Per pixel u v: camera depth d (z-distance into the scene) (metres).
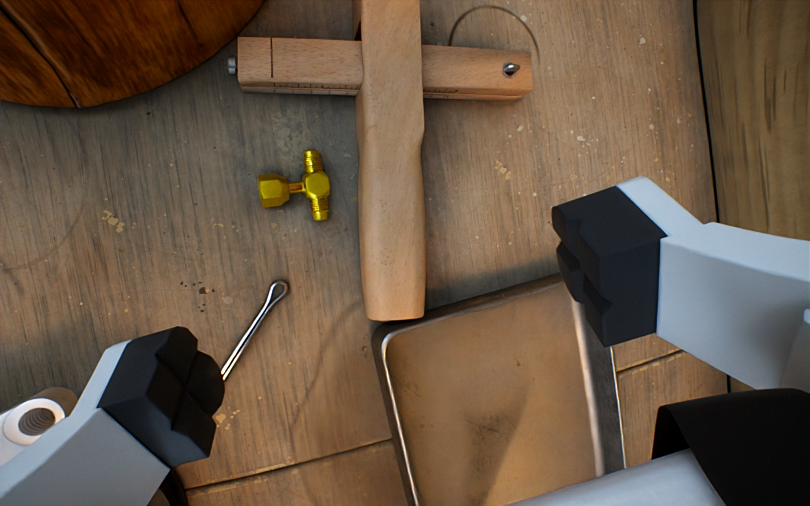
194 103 0.244
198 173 0.246
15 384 0.224
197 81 0.244
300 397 0.265
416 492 0.255
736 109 0.324
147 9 0.184
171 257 0.244
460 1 0.285
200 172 0.247
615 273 0.059
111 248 0.235
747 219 0.329
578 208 0.067
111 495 0.066
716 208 0.375
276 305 0.260
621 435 0.295
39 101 0.211
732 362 0.056
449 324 0.286
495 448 0.297
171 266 0.244
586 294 0.068
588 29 0.313
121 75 0.209
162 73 0.223
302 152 0.261
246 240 0.254
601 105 0.317
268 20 0.254
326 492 0.271
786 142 0.299
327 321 0.268
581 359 0.313
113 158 0.234
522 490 0.305
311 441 0.268
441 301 0.288
